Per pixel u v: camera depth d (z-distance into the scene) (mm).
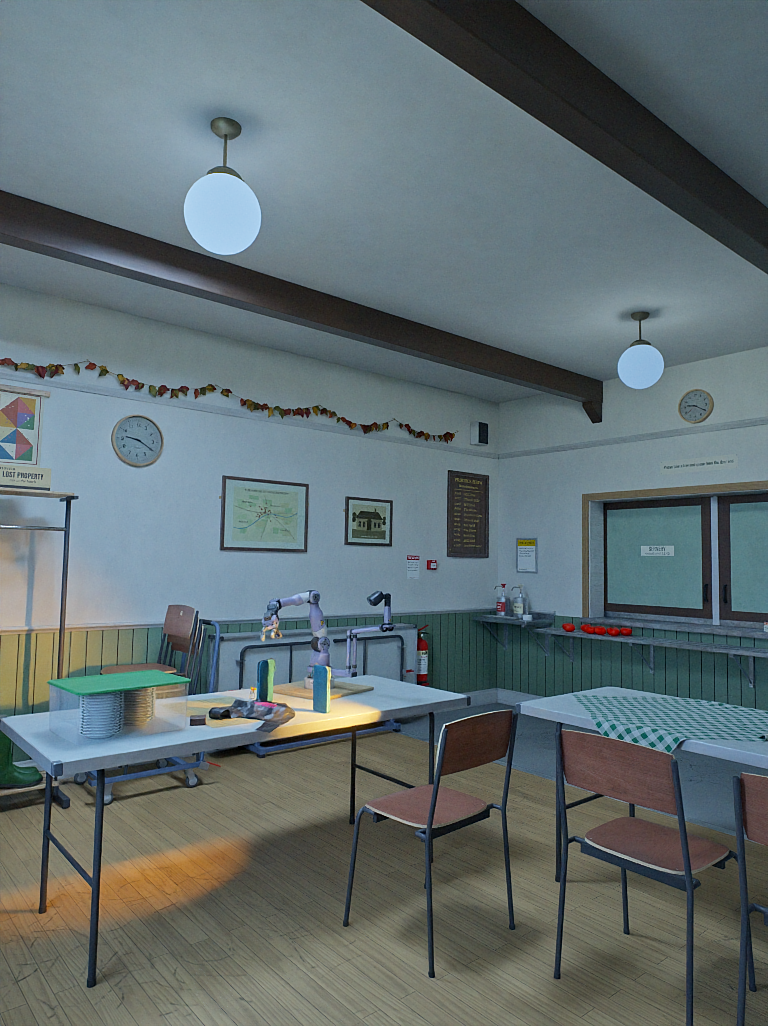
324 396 5699
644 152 2458
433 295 4270
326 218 3333
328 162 2864
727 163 2821
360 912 2712
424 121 2587
